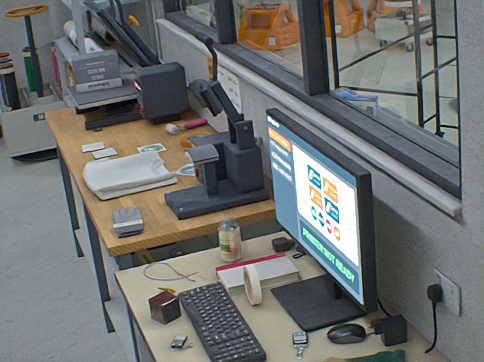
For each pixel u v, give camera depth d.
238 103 3.402
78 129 4.054
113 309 3.756
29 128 6.077
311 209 2.351
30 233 5.031
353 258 2.134
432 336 2.189
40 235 4.988
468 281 1.952
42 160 6.217
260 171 3.018
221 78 3.558
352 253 2.133
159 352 2.304
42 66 6.815
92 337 3.868
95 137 3.909
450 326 2.082
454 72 7.201
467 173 1.860
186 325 2.421
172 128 3.795
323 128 2.545
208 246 4.241
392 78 7.214
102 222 3.004
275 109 2.539
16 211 5.374
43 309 4.157
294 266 2.616
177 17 4.233
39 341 3.879
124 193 3.207
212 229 2.906
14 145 6.080
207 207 2.964
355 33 8.917
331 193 2.185
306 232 2.430
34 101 6.239
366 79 7.265
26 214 5.310
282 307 2.456
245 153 2.979
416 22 4.125
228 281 2.574
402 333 2.202
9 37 6.659
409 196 2.156
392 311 2.366
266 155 3.209
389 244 2.332
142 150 3.665
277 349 2.257
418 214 2.129
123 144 3.770
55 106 6.088
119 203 3.148
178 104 3.945
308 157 2.288
